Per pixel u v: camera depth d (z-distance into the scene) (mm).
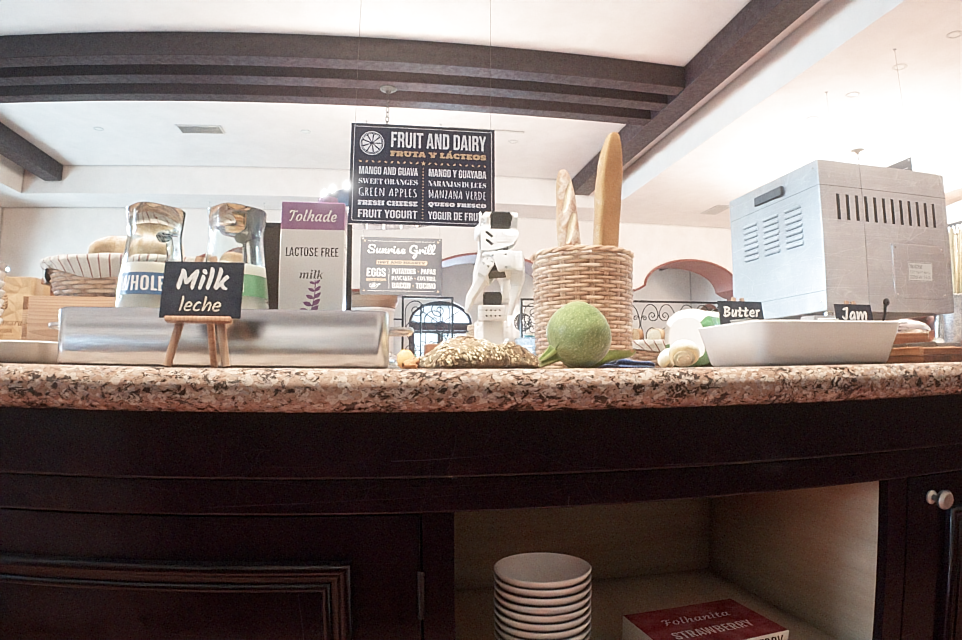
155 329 749
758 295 1700
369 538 738
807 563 1051
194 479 698
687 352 870
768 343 853
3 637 645
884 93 5615
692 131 7450
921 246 1481
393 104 6662
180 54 5356
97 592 674
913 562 872
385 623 732
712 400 760
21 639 649
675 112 6814
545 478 770
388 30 5564
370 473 721
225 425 697
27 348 828
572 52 5999
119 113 7084
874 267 1450
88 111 6949
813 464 839
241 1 4970
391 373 698
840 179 1452
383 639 730
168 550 694
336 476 714
